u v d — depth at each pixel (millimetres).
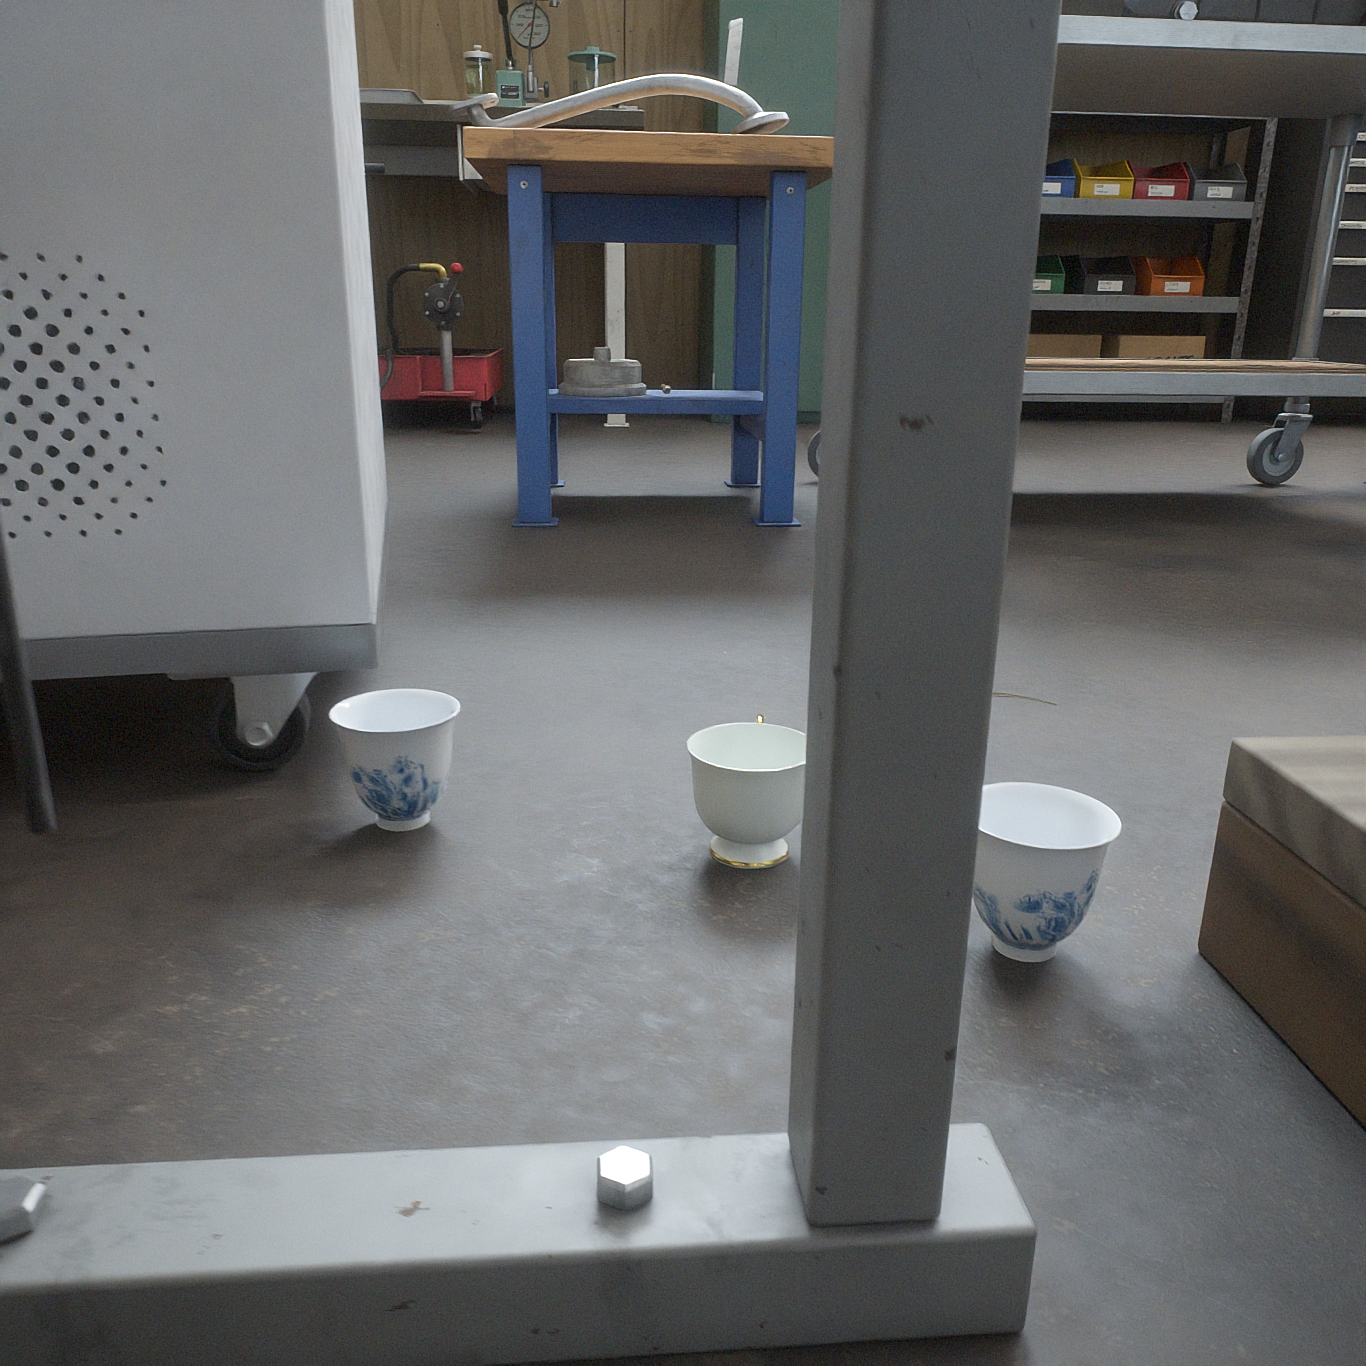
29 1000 625
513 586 1554
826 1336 421
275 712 911
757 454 2428
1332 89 2086
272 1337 399
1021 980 657
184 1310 392
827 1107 395
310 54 746
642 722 1055
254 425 806
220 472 810
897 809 362
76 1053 582
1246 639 1352
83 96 724
